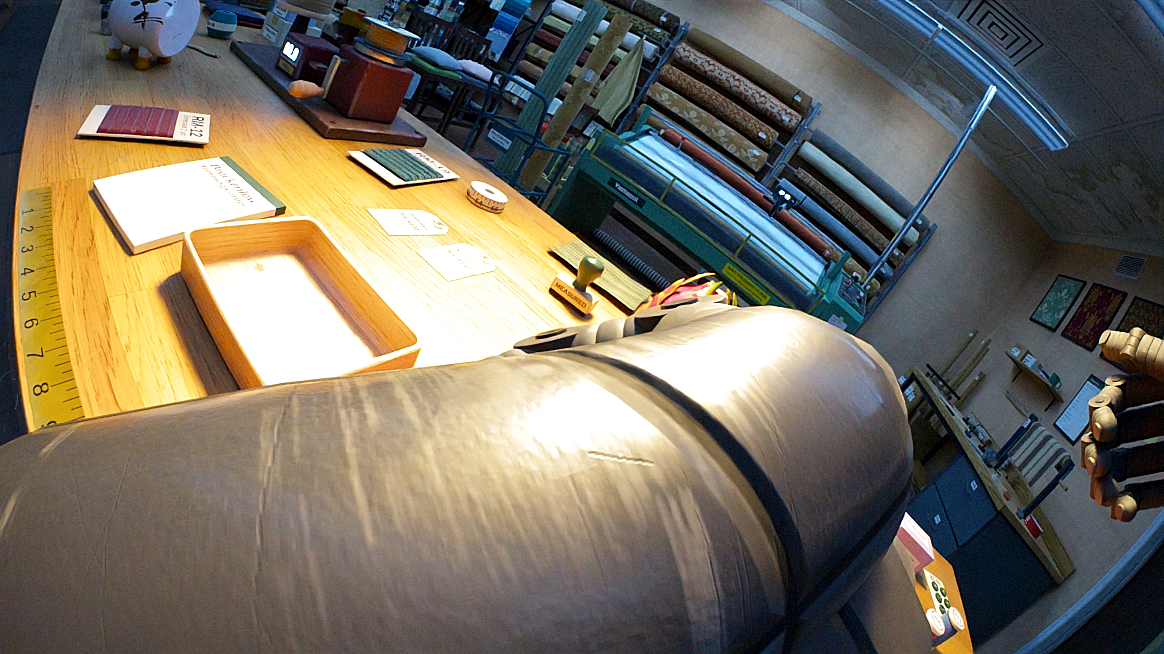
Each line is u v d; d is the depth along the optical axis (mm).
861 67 3508
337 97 554
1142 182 1139
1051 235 2867
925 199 2461
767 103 3855
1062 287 2446
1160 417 92
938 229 3524
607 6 4300
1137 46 586
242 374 195
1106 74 934
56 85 249
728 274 2444
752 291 2403
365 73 524
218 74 499
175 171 284
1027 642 1121
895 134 3526
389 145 605
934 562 490
